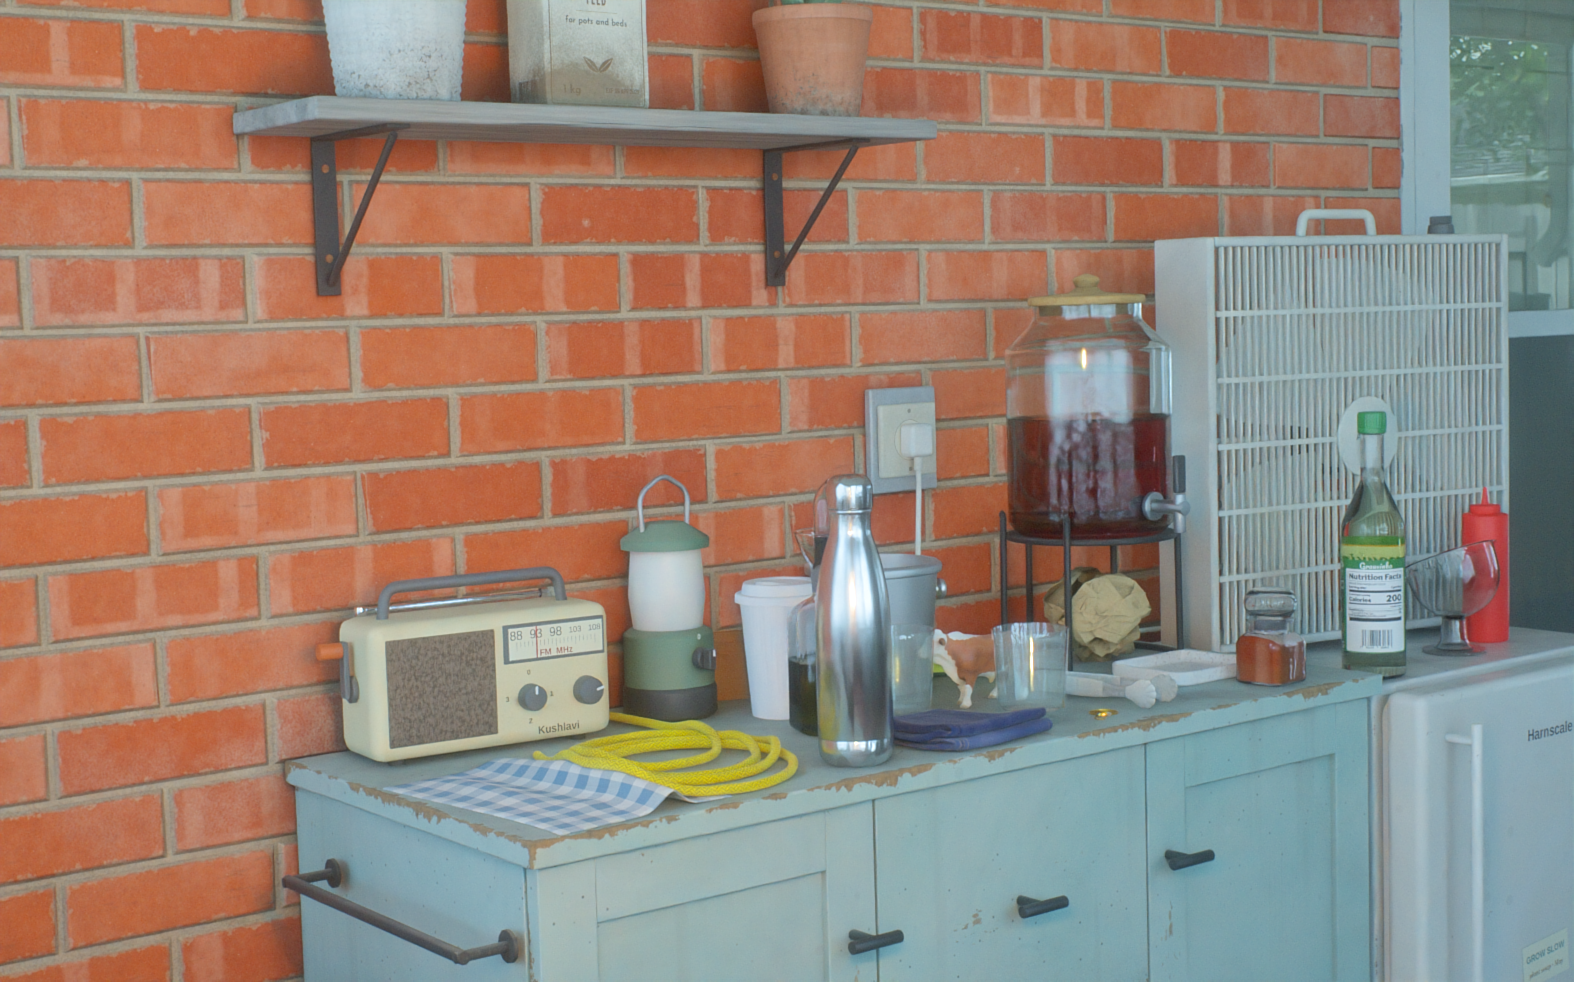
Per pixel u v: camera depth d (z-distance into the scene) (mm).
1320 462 2666
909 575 2319
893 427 2527
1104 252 2758
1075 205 2723
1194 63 2844
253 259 2063
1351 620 2479
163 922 2036
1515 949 2511
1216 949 2277
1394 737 2415
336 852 2042
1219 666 2381
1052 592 2535
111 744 1998
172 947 2046
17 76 1919
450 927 1874
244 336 2059
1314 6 2986
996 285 2647
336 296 2115
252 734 2082
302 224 2090
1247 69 2908
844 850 1950
